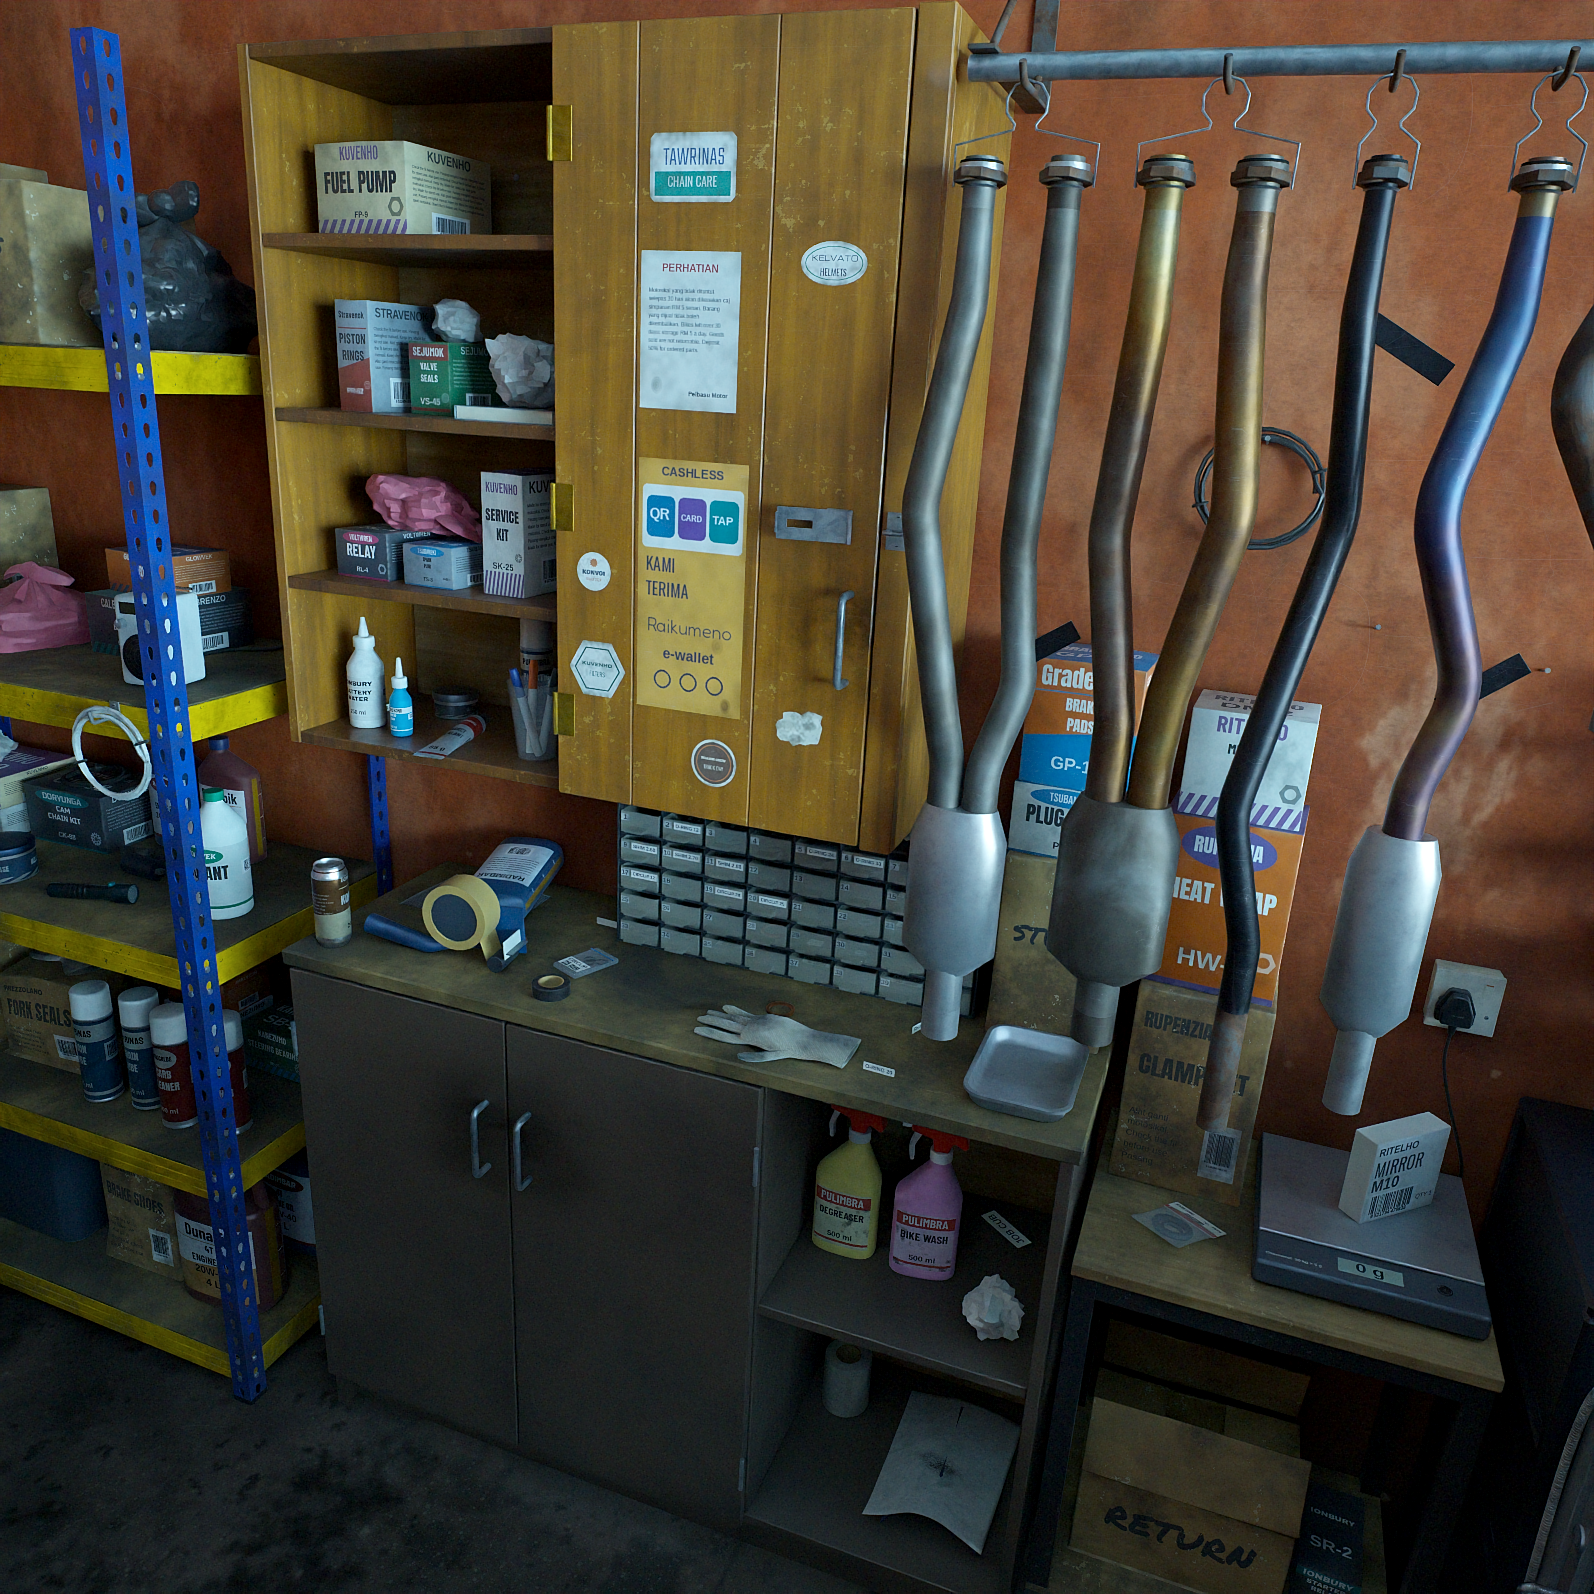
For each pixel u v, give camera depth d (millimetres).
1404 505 1536
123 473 1651
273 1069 2296
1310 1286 1504
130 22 1986
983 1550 1854
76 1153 2311
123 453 1641
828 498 1469
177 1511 1948
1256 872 1562
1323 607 1286
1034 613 1411
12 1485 1973
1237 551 1258
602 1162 1764
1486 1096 1707
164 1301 2246
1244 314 1210
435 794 2214
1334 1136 1801
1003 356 1656
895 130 1325
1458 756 1596
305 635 1874
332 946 1883
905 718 1540
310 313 1776
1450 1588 1585
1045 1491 1680
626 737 1664
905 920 1542
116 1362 2230
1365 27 1409
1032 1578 1732
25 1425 2085
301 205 1726
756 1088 1632
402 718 1884
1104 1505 1749
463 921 1830
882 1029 1738
